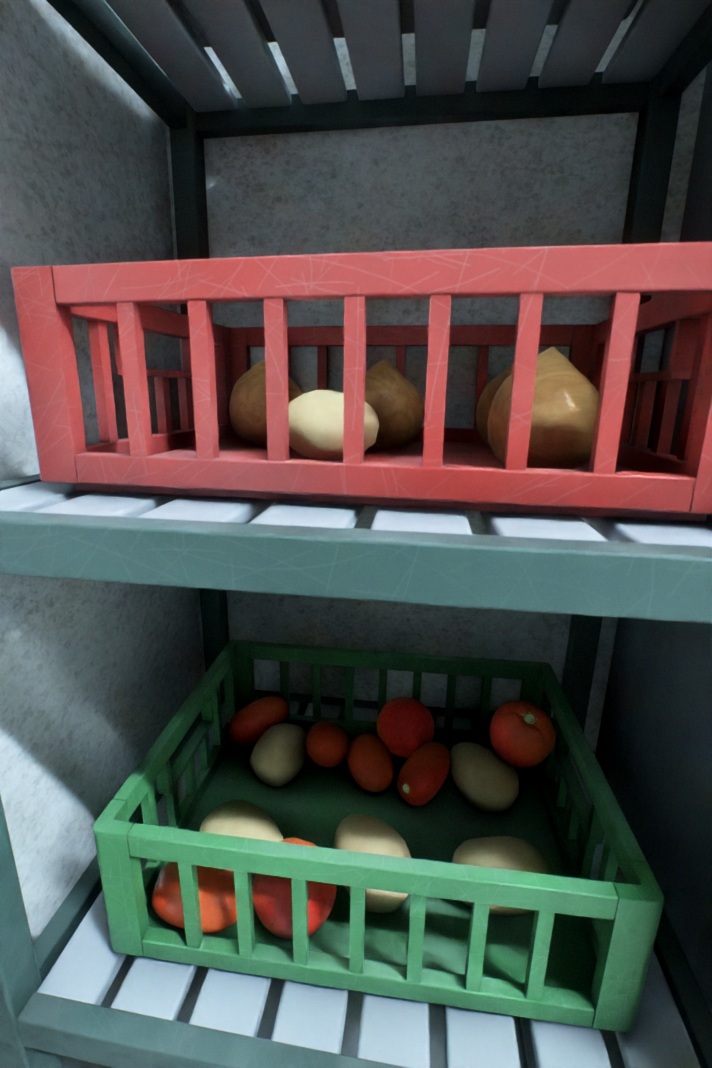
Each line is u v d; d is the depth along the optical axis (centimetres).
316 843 49.2
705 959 43.3
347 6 40.3
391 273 24.3
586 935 41.1
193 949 38.4
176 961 38.9
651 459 33.8
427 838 49.9
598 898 32.2
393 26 42.5
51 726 45.3
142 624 60.1
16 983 35.7
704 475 24.1
